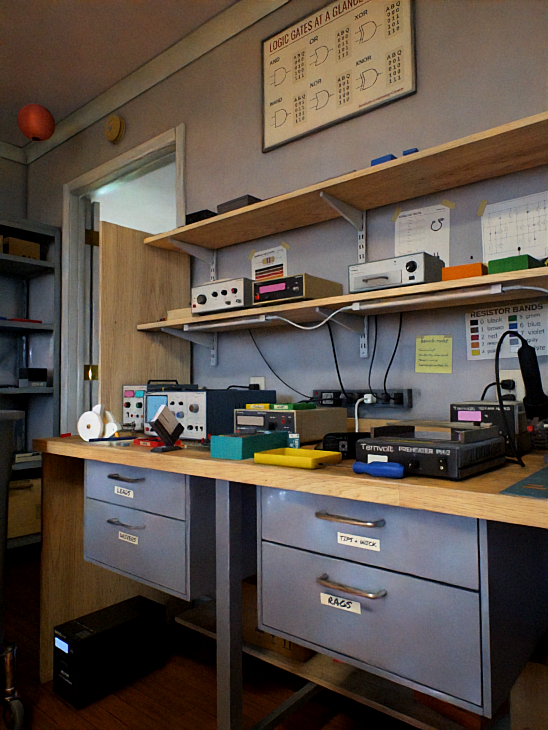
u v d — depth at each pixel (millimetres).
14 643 1421
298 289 1434
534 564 976
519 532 905
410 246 1557
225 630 1120
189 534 1200
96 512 1453
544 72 1330
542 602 1013
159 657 1707
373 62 1649
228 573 1120
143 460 1262
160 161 2459
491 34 1420
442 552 813
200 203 2177
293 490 1007
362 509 908
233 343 2027
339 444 1098
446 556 809
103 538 1427
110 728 1405
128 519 1354
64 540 1696
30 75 2437
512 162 1297
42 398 3025
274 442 1213
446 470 835
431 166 1318
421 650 830
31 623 2046
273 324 1830
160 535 1267
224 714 1114
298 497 999
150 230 4859
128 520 1354
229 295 1610
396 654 858
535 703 1054
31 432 3102
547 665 1046
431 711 1215
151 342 2003
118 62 2349
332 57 1752
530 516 701
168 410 1292
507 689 822
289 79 1872
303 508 990
